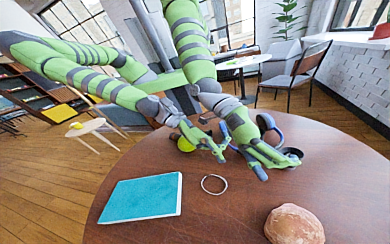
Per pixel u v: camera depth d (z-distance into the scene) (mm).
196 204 277
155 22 746
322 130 370
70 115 3743
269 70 1893
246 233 217
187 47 277
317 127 384
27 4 1945
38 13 3146
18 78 3196
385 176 240
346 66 1373
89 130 1406
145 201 290
